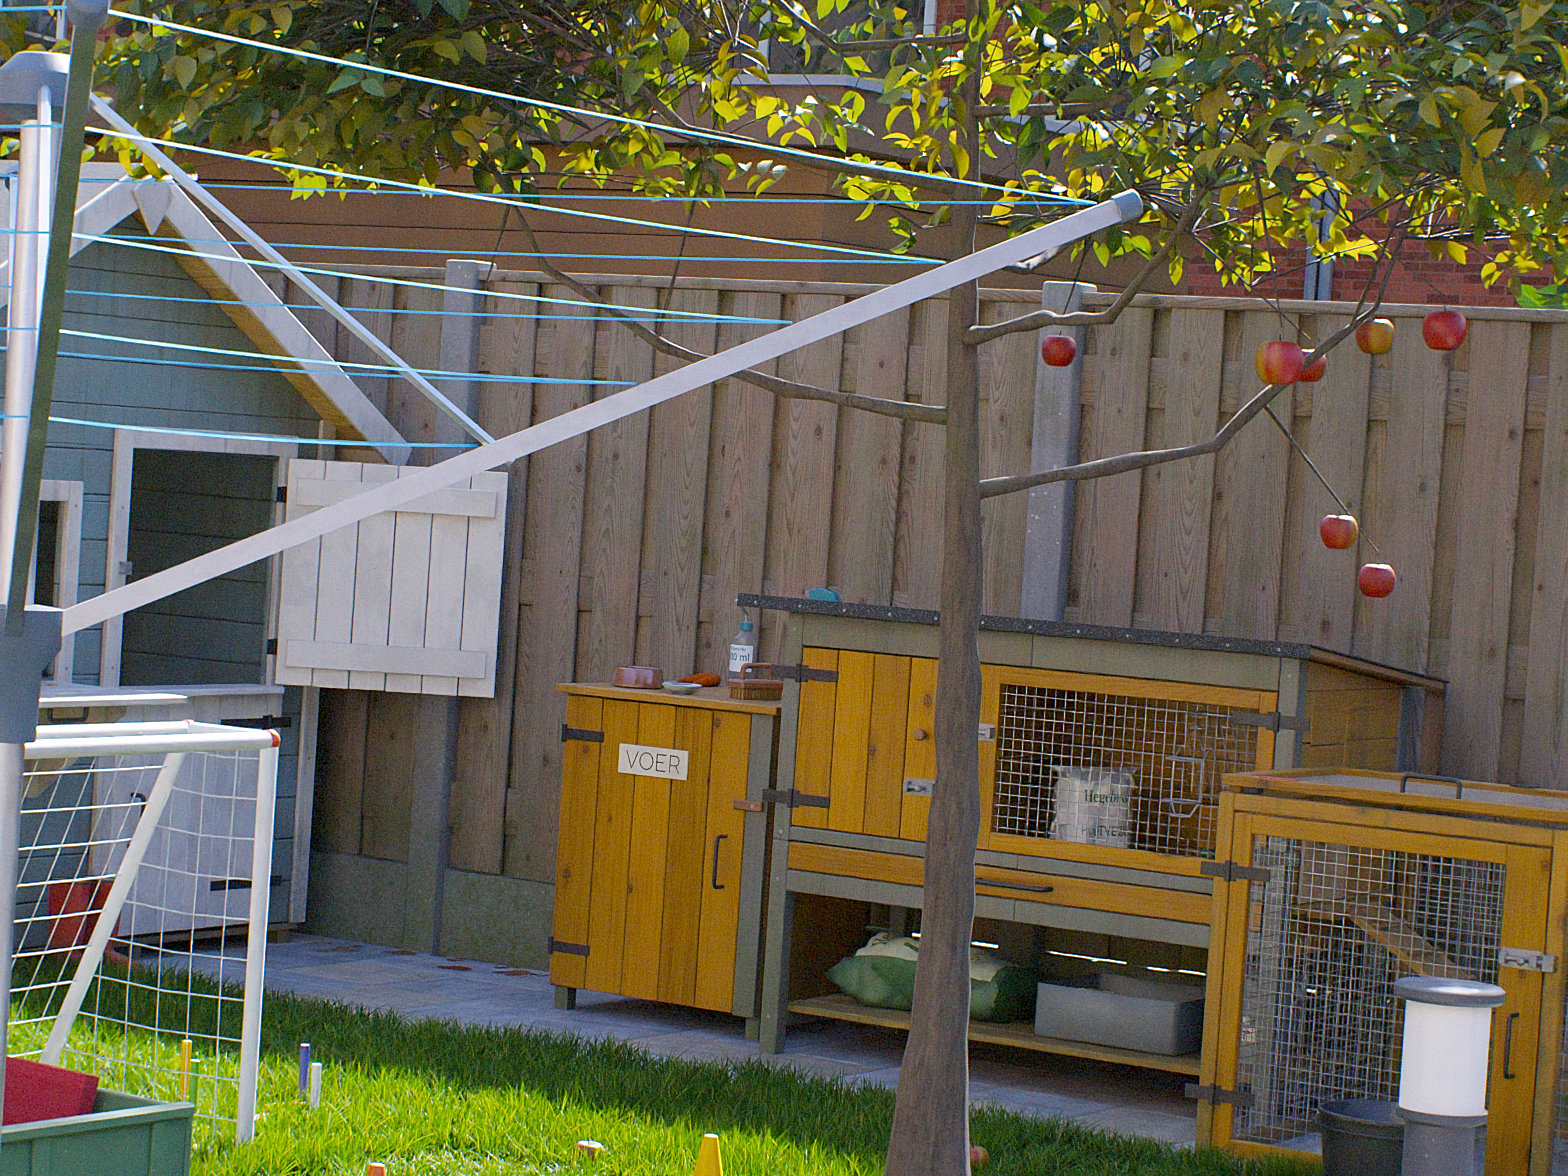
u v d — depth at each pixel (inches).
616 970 369.98
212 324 391.55
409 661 401.11
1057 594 369.43
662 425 396.42
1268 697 328.81
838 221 474.77
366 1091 306.46
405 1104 306.05
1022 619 336.79
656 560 395.19
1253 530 359.39
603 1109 302.59
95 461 378.78
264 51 250.67
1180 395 363.50
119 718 367.82
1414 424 350.89
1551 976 299.44
